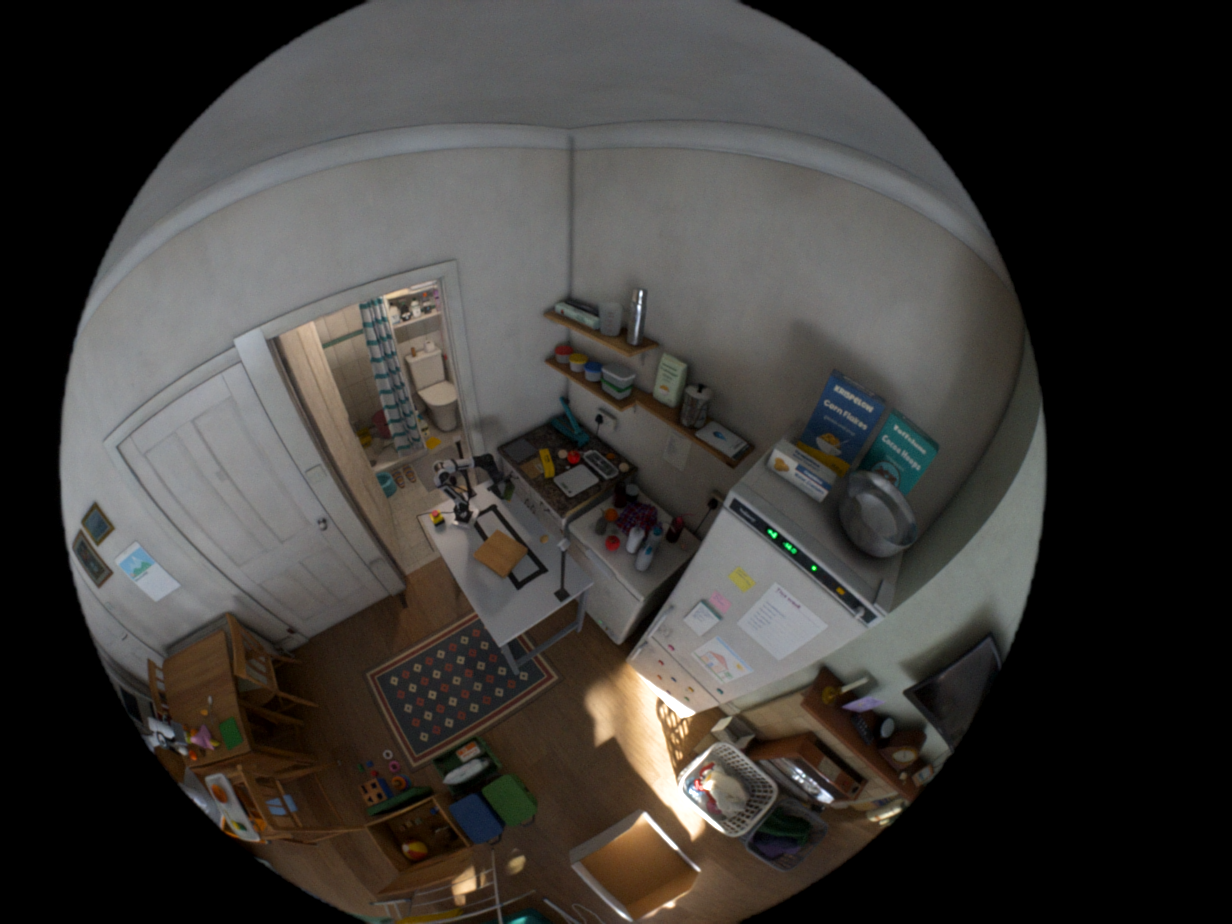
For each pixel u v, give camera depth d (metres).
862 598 0.575
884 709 0.726
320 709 1.673
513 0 0.152
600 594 1.957
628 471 2.075
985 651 0.278
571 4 0.169
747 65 0.262
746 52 0.212
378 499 2.565
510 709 1.832
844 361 0.883
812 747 1.016
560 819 1.314
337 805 1.189
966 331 0.449
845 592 0.613
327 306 1.130
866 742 0.679
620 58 0.367
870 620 0.559
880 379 0.792
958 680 0.366
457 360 1.701
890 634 0.706
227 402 1.040
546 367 2.125
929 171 0.209
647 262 1.376
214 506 1.174
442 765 1.536
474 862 1.063
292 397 1.249
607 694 1.904
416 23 0.173
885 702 0.680
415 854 0.963
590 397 2.199
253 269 0.850
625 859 1.080
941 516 0.680
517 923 0.633
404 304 3.084
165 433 0.856
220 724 0.901
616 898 0.850
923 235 0.443
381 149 0.870
